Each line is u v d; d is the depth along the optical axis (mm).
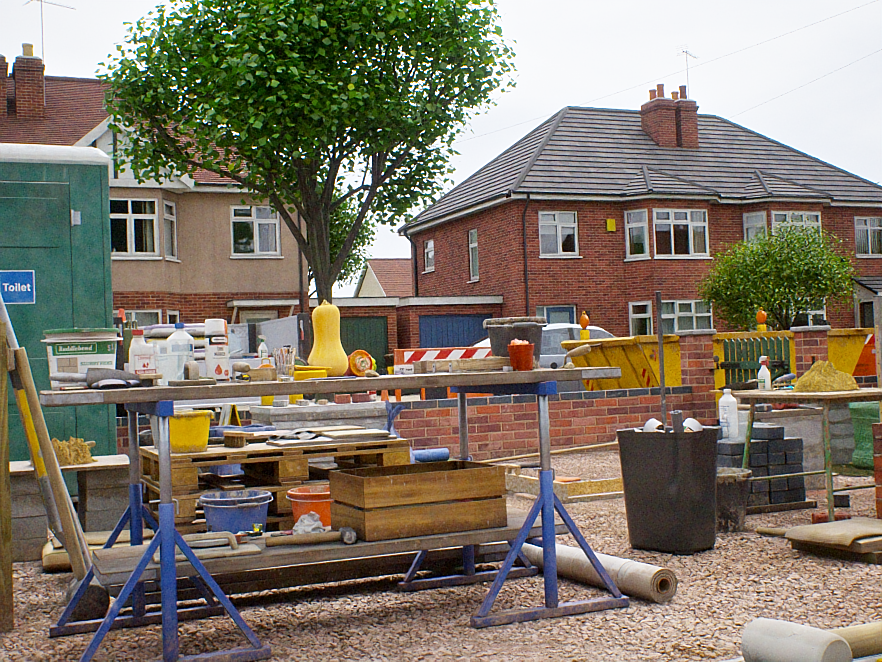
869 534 4211
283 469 5255
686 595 3756
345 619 3621
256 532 3604
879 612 3428
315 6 17301
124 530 5058
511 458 8866
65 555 4715
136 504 3656
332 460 7916
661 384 7574
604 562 3905
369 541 3450
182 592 3777
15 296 6626
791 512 5584
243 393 3169
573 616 3537
